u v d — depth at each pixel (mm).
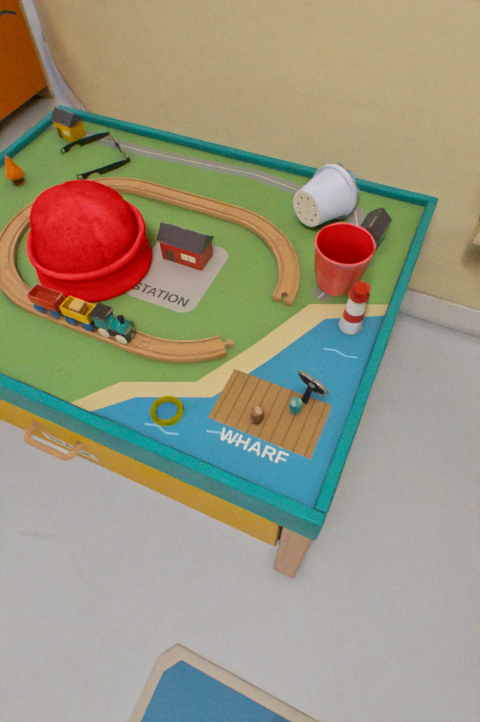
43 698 916
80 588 1022
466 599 994
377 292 865
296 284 865
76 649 960
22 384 752
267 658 943
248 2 1020
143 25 1277
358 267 780
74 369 786
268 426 719
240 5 1037
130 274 863
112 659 948
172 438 712
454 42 861
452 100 933
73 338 822
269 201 1017
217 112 1292
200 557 1052
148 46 1316
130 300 868
